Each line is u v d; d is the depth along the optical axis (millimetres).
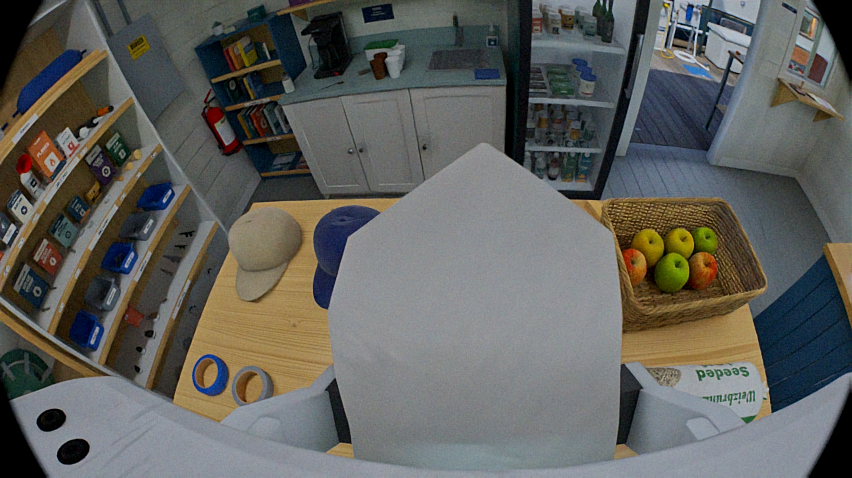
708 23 3341
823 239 1521
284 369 587
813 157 1675
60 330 879
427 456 61
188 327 1751
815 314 706
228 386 568
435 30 1838
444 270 51
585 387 53
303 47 1986
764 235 1711
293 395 73
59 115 837
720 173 2155
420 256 51
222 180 2255
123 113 1112
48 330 642
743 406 308
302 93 1724
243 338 636
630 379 69
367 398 59
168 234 1718
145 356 1228
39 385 569
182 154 1813
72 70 702
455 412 57
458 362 55
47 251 789
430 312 53
